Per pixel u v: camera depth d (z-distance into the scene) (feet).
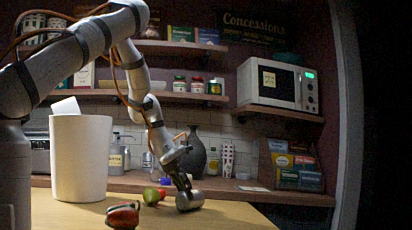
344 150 3.551
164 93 5.383
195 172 5.165
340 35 3.172
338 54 3.368
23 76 1.598
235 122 5.849
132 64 2.680
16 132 1.847
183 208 3.348
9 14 6.532
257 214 3.298
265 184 4.899
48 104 6.639
